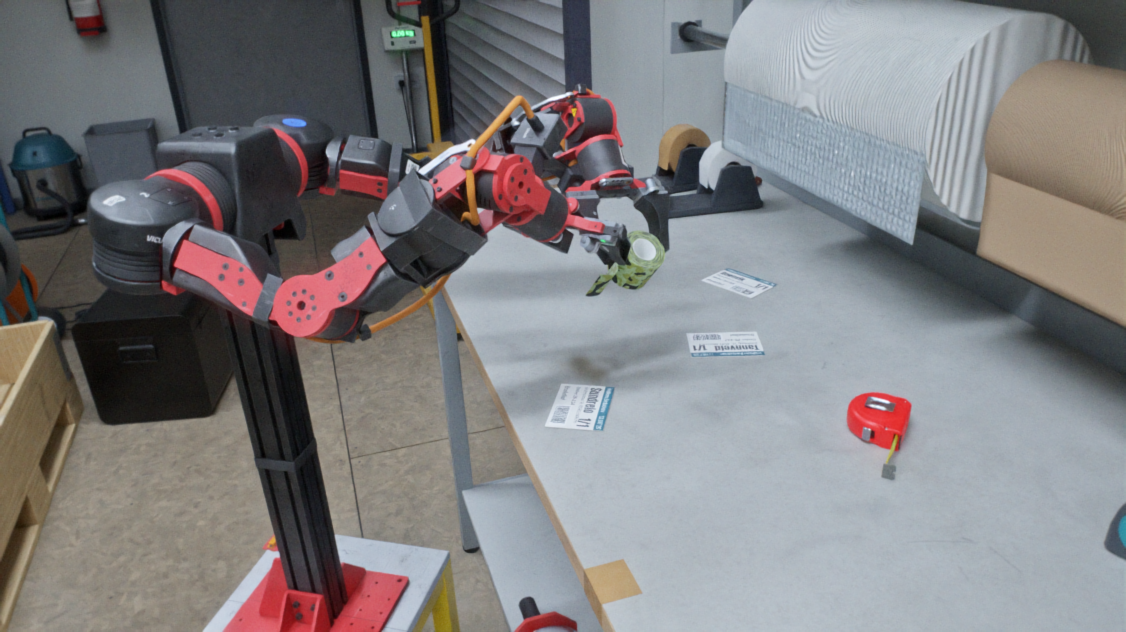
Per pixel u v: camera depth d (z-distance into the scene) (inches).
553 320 50.05
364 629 50.49
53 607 78.77
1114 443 36.83
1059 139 33.21
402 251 31.31
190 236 33.12
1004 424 38.54
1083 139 32.24
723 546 32.09
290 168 41.73
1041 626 27.84
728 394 41.88
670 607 29.41
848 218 61.99
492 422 104.95
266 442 45.09
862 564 30.89
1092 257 33.24
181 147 37.58
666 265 56.86
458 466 79.14
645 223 64.35
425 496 92.22
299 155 42.44
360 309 32.90
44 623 76.94
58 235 175.06
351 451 100.43
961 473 35.44
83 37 183.03
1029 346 44.98
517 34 139.23
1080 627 27.70
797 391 41.87
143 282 34.33
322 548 49.02
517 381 43.82
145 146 184.06
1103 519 32.42
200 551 85.35
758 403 41.03
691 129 69.49
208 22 191.67
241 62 197.33
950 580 29.95
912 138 38.79
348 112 209.68
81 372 120.59
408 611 52.22
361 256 31.30
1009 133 35.51
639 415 40.50
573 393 42.37
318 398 111.69
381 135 212.30
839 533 32.45
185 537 87.37
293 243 164.72
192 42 192.32
